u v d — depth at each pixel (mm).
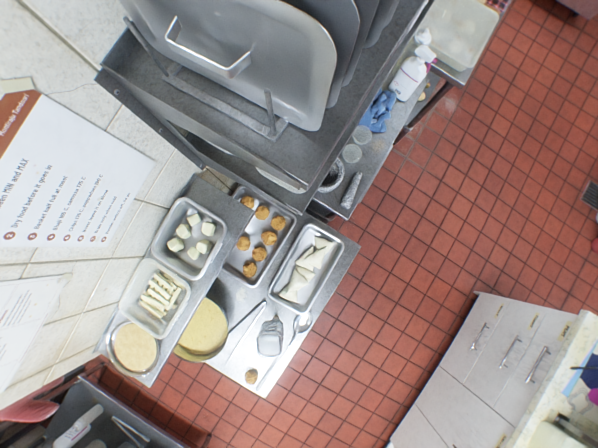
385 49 331
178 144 573
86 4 257
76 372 1793
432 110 1967
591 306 1897
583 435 932
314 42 178
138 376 693
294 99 272
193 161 678
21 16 220
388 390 1873
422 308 1899
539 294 1902
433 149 1951
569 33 2001
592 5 1802
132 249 636
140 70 330
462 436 1276
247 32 208
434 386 1686
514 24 2003
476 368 1457
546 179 1943
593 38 2000
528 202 1934
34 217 335
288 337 1043
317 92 234
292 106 288
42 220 349
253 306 1049
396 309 1899
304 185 331
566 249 1917
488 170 1945
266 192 597
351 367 1880
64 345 557
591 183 1950
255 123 320
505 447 1047
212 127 326
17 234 324
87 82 306
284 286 1051
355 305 1900
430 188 1937
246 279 1043
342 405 1867
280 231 1061
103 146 384
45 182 324
